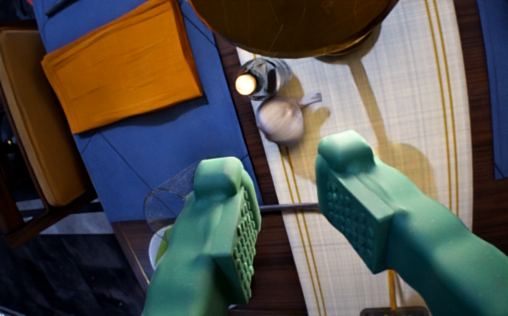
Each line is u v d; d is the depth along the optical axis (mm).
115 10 367
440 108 296
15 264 2397
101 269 1862
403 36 284
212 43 344
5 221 443
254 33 97
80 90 414
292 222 399
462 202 321
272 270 440
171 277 69
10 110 453
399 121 316
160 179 440
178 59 347
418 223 69
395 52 292
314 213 385
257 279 455
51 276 2184
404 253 70
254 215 104
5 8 1371
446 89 288
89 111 427
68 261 1982
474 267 54
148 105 378
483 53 264
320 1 87
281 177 381
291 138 300
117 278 1835
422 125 309
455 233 64
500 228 317
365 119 327
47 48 424
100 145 455
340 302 424
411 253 67
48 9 391
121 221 504
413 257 67
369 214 76
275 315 474
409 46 286
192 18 341
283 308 463
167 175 433
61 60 393
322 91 330
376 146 333
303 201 384
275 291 454
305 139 355
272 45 97
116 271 1808
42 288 2353
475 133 293
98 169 475
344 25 88
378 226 73
